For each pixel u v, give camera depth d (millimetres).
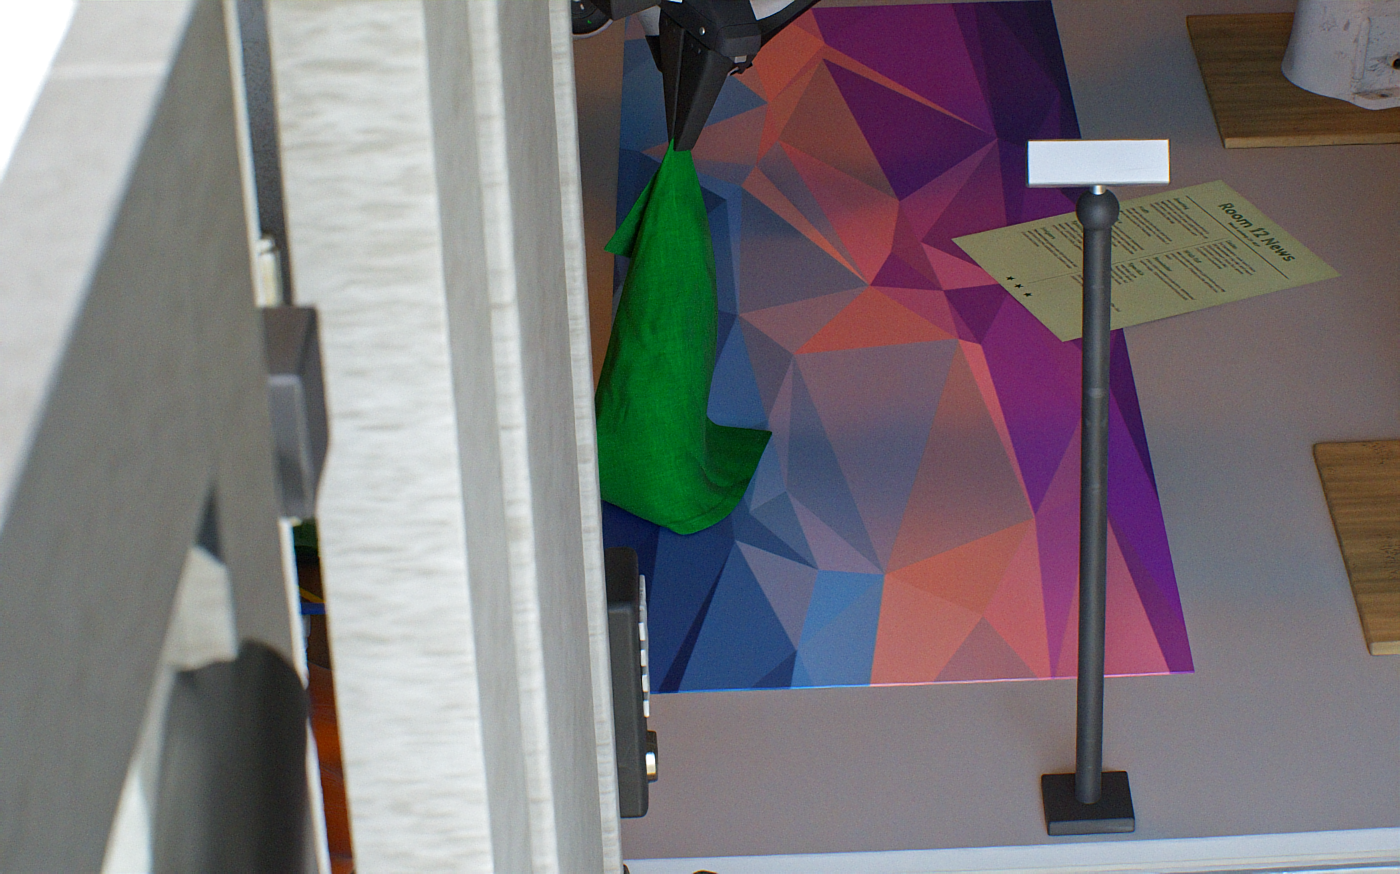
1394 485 2848
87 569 614
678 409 2856
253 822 714
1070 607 2735
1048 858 2476
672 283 2848
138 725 653
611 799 1990
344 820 3145
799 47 3679
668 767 2577
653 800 2542
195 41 731
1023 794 2527
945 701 2635
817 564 2807
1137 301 3163
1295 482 2883
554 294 1717
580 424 1882
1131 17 3716
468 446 1130
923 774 2554
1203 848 2471
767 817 2518
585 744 1845
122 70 704
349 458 1085
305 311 894
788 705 2640
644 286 2850
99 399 628
